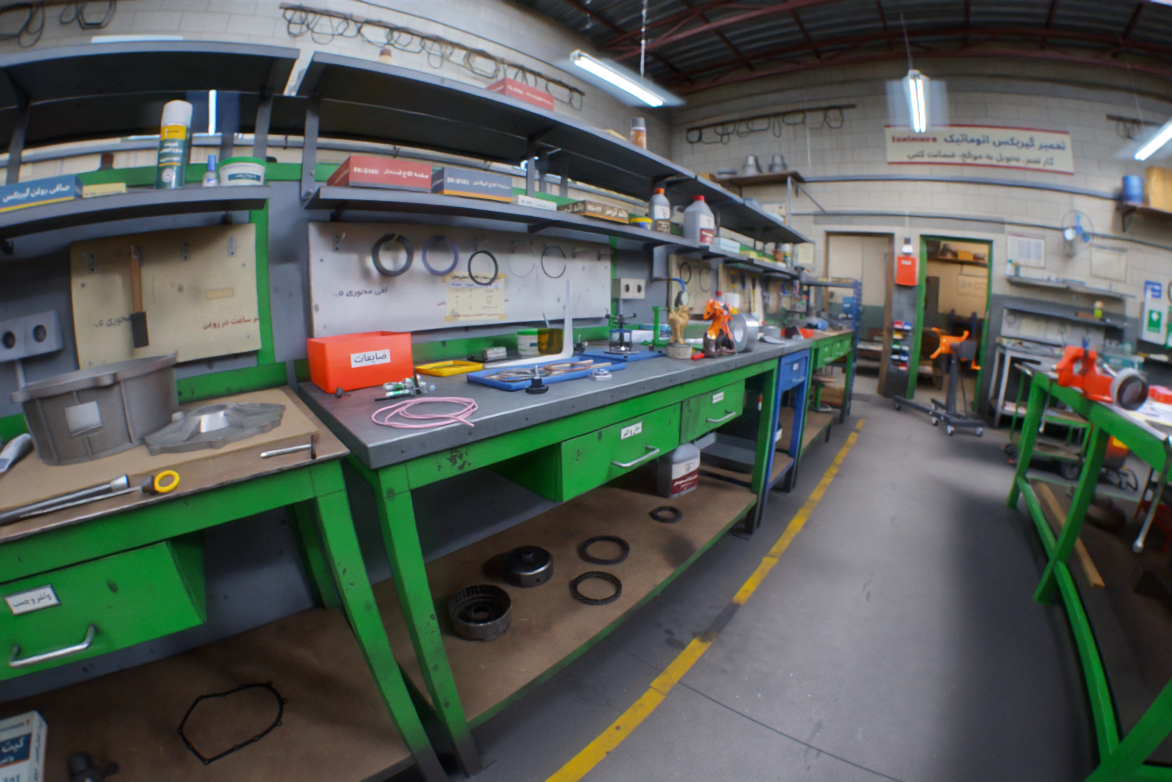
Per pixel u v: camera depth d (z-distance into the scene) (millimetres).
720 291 2444
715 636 1222
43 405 281
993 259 3298
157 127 626
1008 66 2415
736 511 1628
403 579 571
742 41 4026
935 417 3316
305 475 448
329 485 473
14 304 340
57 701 332
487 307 1285
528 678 845
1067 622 843
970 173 3223
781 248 2871
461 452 622
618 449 922
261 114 684
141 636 281
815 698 918
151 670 581
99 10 812
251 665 725
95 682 453
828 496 2150
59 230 397
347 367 796
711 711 933
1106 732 311
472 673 846
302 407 678
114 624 255
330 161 2655
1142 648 426
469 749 716
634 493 1815
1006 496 1868
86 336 485
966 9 2088
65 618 204
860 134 4006
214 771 424
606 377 902
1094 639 707
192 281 659
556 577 1238
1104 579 748
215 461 410
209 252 675
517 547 1303
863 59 3324
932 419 3572
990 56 2326
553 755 814
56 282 419
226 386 774
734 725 877
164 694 537
